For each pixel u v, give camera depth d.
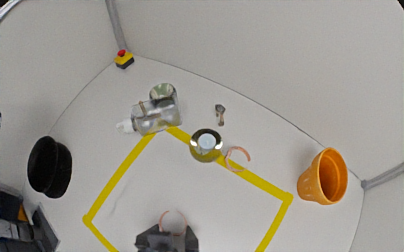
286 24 0.216
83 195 0.332
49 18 0.170
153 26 0.430
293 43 0.245
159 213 0.328
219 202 0.342
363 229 0.179
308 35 0.200
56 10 0.172
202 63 0.481
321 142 0.398
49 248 0.184
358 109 0.211
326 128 0.346
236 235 0.300
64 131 0.437
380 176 0.202
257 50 0.327
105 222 0.303
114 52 0.594
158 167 0.383
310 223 0.288
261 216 0.319
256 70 0.383
